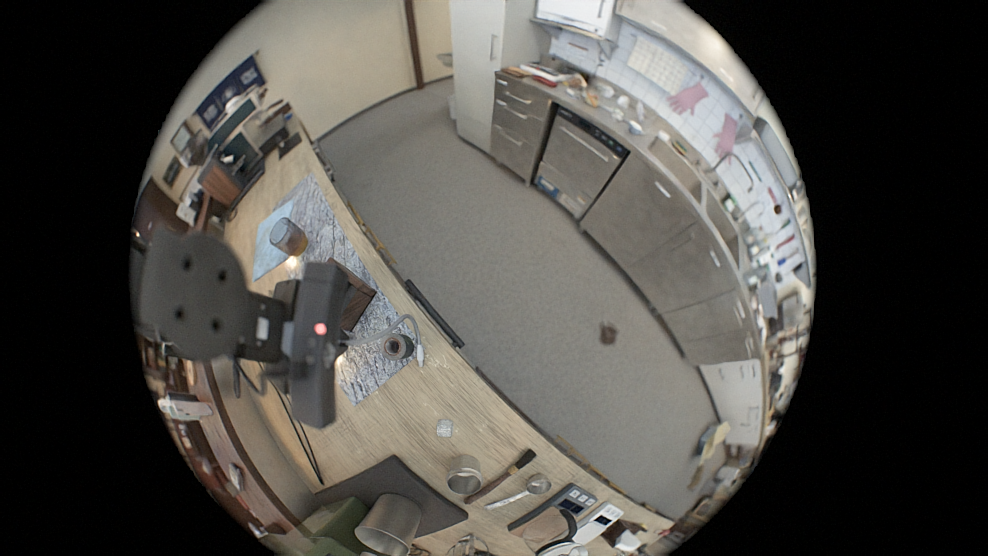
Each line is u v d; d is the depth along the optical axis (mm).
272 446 239
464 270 1361
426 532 192
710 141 475
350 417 319
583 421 1016
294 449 265
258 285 411
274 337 112
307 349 108
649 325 1212
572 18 426
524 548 177
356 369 354
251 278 418
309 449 275
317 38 756
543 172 1367
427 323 390
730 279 491
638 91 678
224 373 242
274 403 305
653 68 435
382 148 1807
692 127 535
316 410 95
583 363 1151
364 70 1579
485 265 1372
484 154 1734
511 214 1506
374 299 403
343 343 225
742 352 443
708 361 772
